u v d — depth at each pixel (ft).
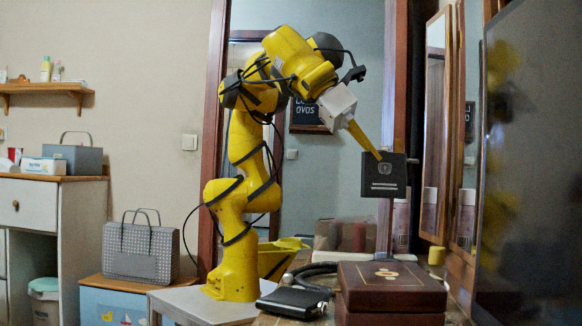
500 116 1.396
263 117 5.086
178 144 8.491
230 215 5.031
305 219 13.195
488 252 1.431
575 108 0.933
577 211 0.906
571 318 0.876
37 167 7.034
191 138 8.403
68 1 8.843
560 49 1.001
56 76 8.516
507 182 1.318
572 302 0.882
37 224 7.014
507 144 1.332
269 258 10.488
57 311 7.332
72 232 7.369
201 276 8.369
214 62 8.432
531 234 1.129
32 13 8.942
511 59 1.309
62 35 8.835
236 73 4.787
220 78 8.432
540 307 1.030
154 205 8.518
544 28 1.083
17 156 7.681
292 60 3.386
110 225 7.666
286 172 13.285
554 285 0.974
